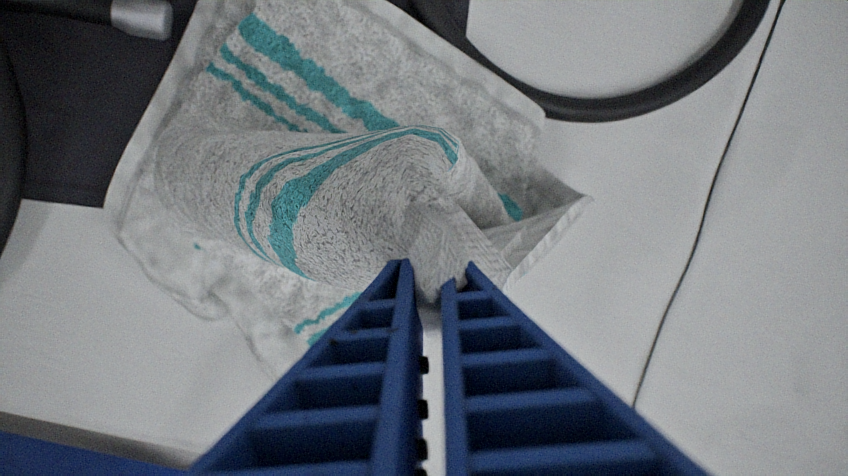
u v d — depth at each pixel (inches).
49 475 39.29
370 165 5.14
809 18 15.32
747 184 15.44
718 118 15.24
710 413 16.22
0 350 13.38
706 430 16.25
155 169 11.21
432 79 13.87
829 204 15.95
